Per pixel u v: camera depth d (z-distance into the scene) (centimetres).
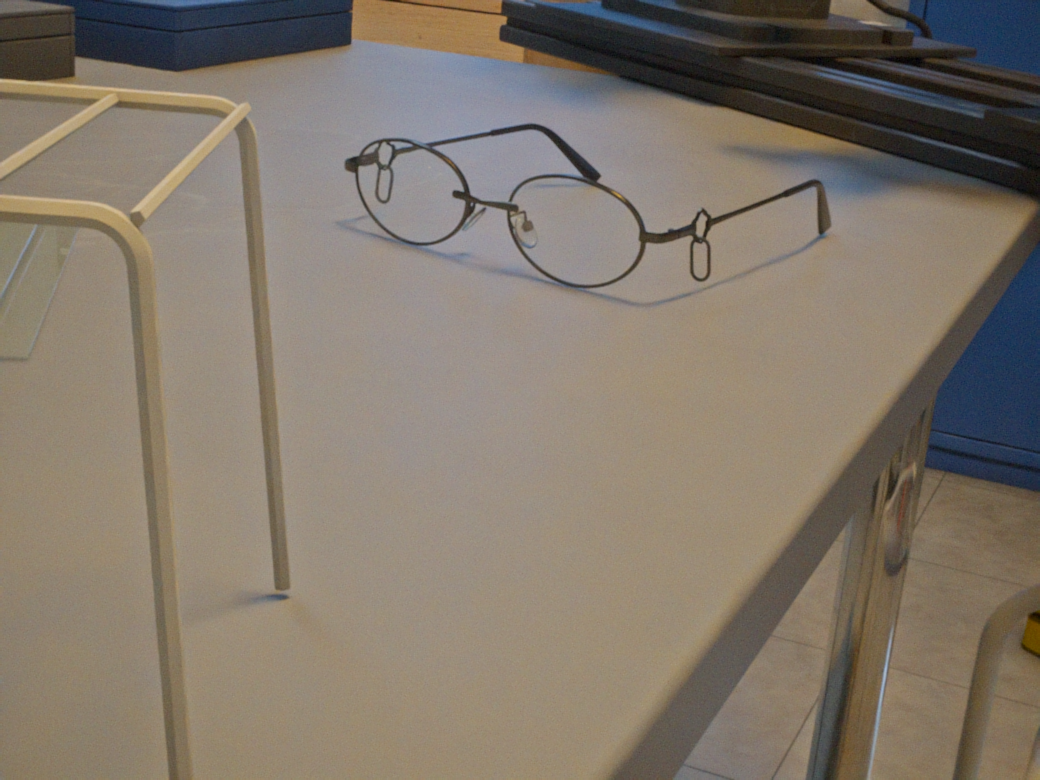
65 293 45.9
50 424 36.1
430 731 25.0
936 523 227.4
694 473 36.4
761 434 39.3
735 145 79.5
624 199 48.9
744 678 179.5
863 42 95.8
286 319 45.3
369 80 90.6
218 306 45.9
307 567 30.2
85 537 30.6
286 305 46.6
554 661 27.4
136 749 23.8
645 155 74.8
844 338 48.0
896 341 48.1
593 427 38.8
